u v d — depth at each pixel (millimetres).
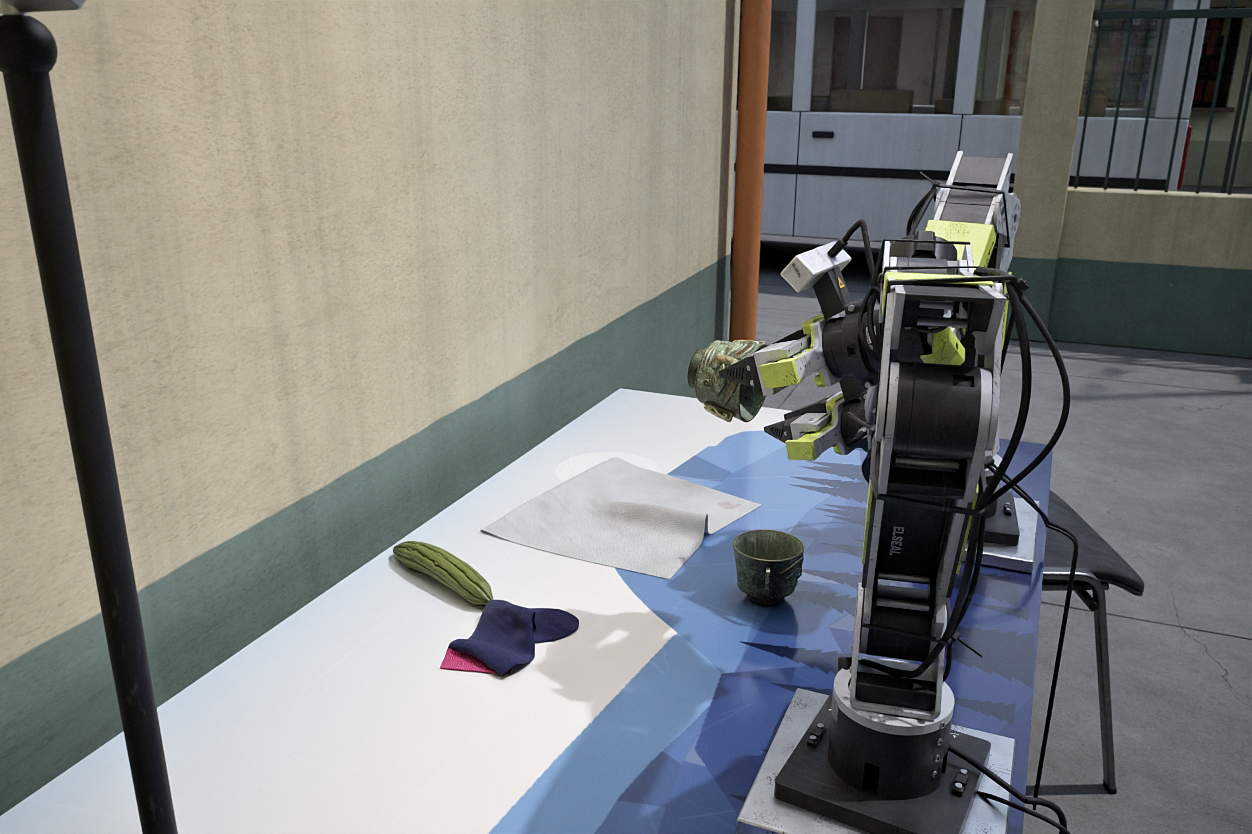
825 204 6781
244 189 1067
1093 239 5251
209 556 1087
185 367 1022
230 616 1129
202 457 1059
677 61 2240
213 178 1025
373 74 1245
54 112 453
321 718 947
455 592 1175
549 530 1330
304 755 896
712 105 2512
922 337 872
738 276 2743
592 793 850
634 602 1154
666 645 1068
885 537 768
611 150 1960
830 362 927
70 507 916
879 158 6553
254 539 1150
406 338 1385
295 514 1212
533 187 1677
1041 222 5265
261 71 1069
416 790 853
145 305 966
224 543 1106
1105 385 4711
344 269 1240
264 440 1145
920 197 6520
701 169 2494
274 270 1125
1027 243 5320
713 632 1093
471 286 1530
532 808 832
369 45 1231
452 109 1420
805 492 1454
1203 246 5072
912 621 791
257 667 1027
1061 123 5094
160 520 1017
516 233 1642
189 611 1070
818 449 1100
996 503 1300
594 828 811
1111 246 5229
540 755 897
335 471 1274
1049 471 1532
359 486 1326
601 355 2043
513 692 987
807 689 993
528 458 1578
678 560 1250
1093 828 1963
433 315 1441
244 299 1088
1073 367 4994
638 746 909
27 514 876
